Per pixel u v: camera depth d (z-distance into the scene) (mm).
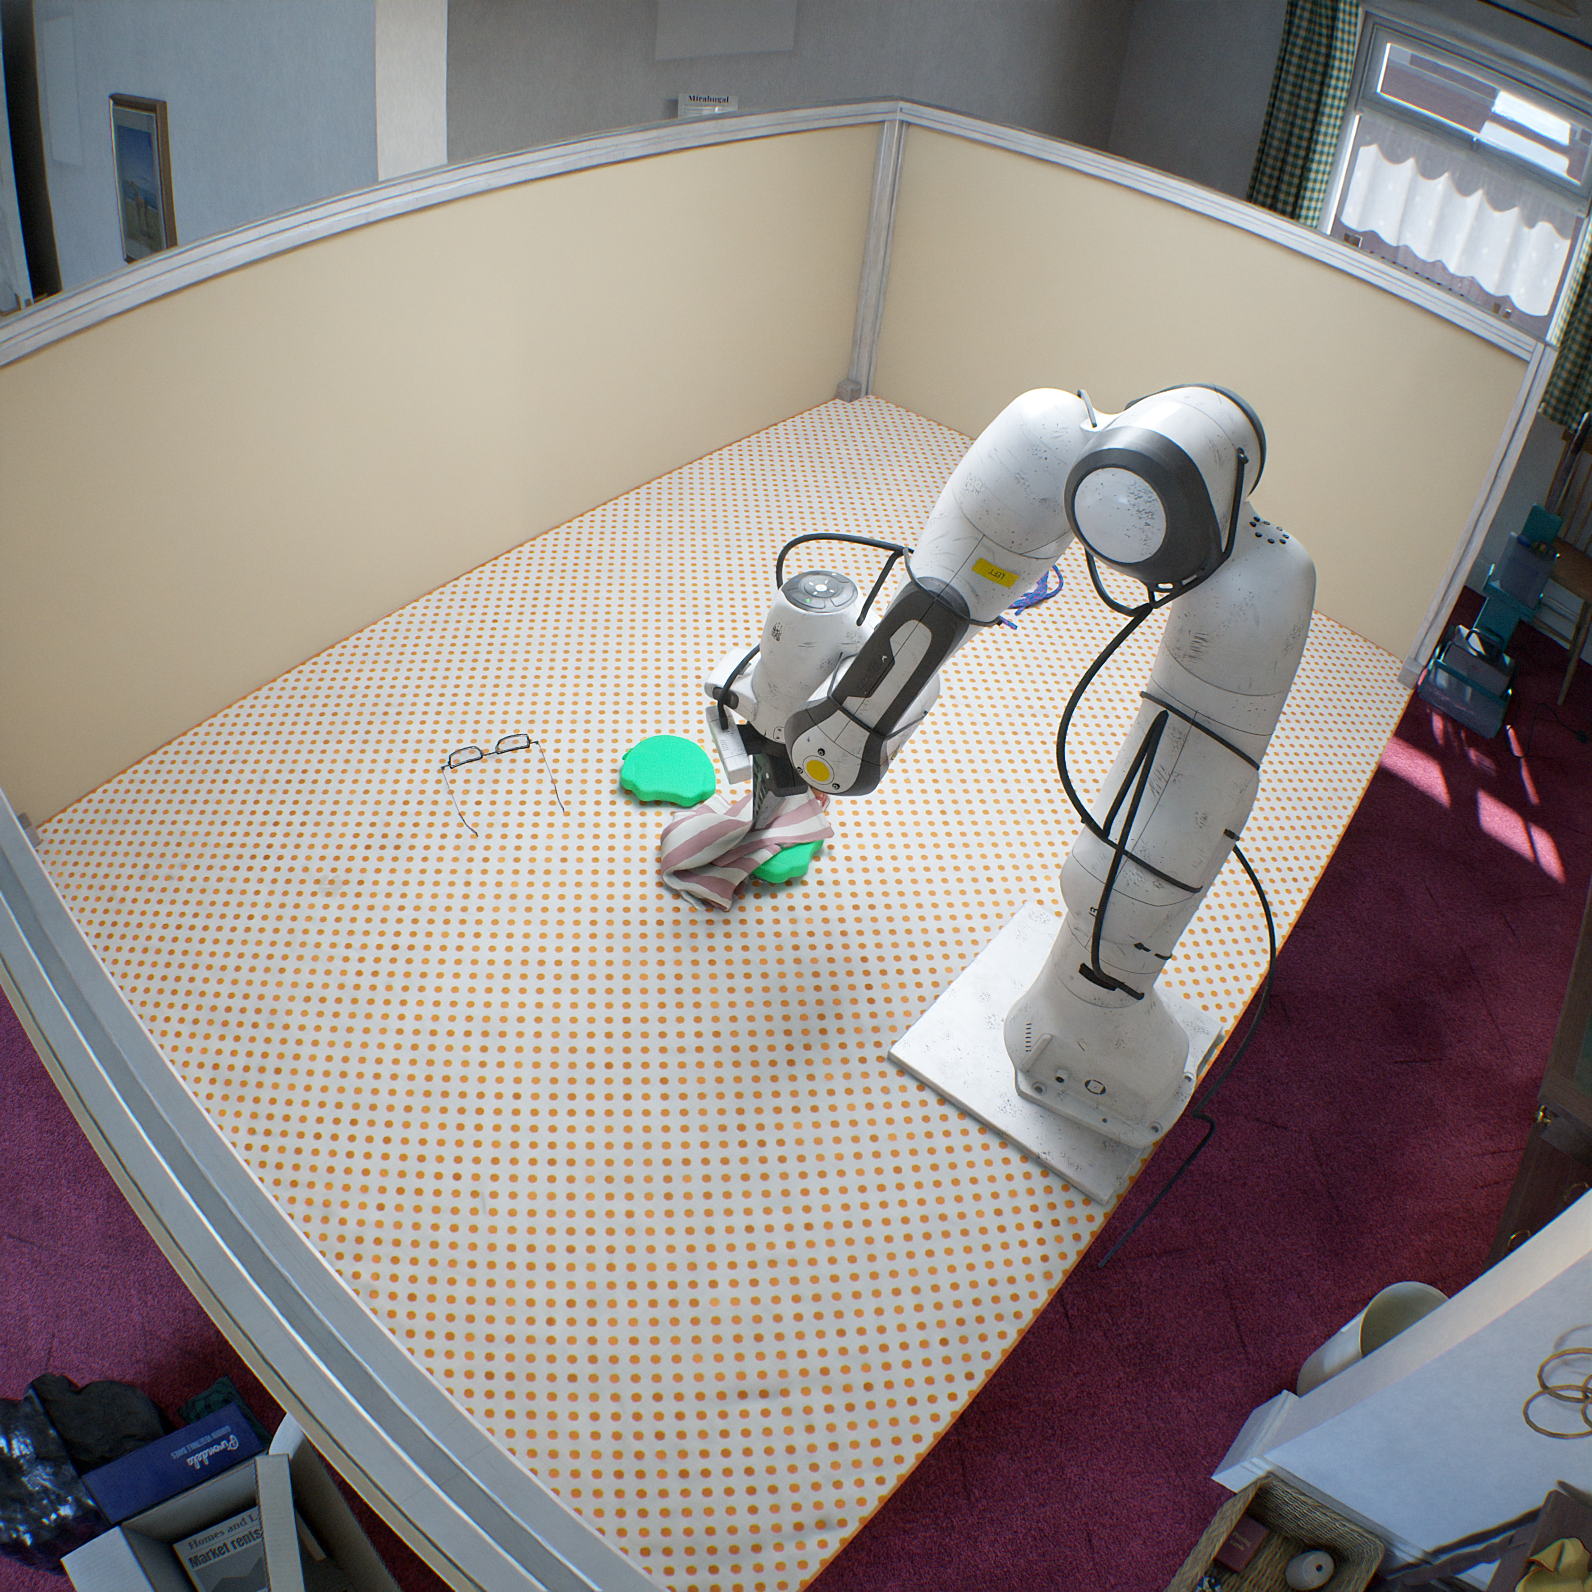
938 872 1362
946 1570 1480
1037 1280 991
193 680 1386
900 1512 1557
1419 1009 2393
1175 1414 1693
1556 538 3415
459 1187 1009
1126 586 1864
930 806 1441
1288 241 1527
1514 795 3009
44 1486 1131
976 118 1763
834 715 976
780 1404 887
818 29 2475
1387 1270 1898
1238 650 760
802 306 2029
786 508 1933
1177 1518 1543
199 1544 1219
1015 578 872
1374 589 1787
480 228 1372
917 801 1445
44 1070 1932
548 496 1783
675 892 1303
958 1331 949
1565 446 3258
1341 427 1678
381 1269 934
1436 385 1519
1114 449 696
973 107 3168
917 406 2254
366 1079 1080
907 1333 946
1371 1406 1247
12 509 1029
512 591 1695
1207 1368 1759
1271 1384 1730
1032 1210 1047
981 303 2020
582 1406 866
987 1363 927
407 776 1395
